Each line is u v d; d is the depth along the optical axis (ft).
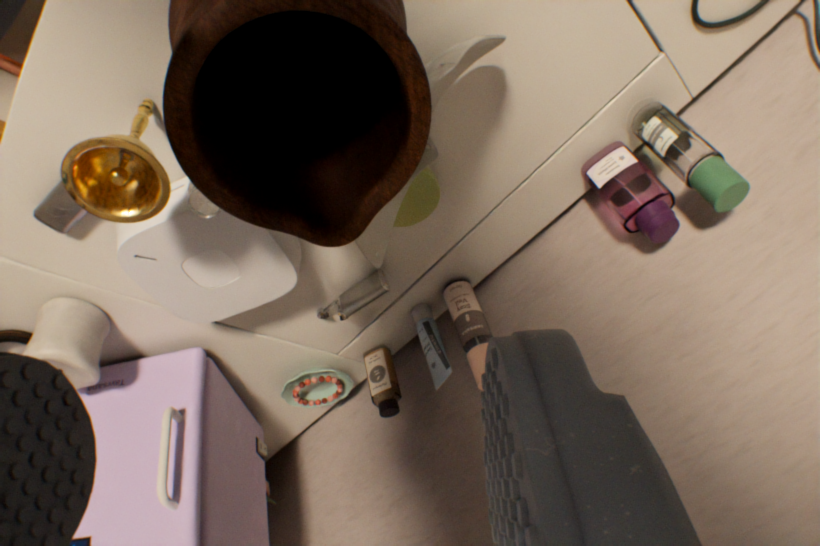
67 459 0.256
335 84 1.006
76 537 1.257
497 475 0.203
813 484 0.939
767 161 1.249
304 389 2.149
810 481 0.946
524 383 0.174
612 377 1.412
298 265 1.444
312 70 1.046
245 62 0.988
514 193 1.558
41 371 0.245
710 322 1.247
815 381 1.008
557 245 1.729
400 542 1.817
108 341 1.635
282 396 2.059
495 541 0.228
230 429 1.811
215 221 1.200
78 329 1.390
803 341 1.056
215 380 1.768
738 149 1.326
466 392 1.825
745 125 1.328
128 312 1.553
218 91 0.843
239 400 2.015
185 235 1.210
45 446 0.242
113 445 1.456
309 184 0.785
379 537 1.910
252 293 1.428
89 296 1.458
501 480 0.190
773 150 1.244
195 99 0.626
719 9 1.198
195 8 0.536
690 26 1.224
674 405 1.249
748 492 1.040
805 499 0.940
